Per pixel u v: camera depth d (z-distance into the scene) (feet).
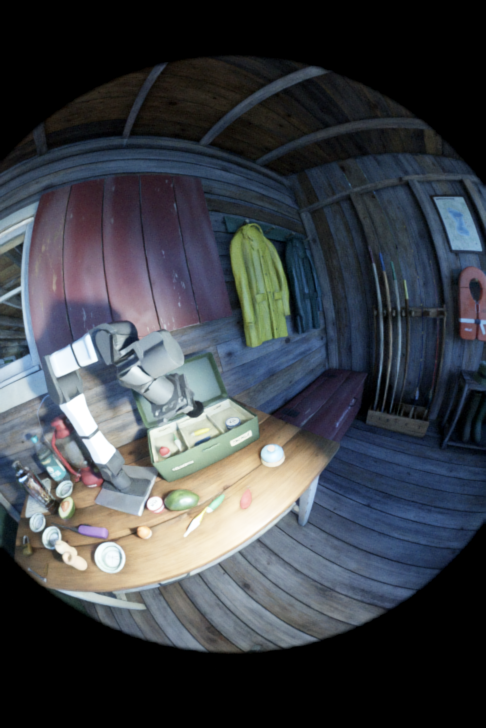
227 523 0.908
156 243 1.840
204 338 2.832
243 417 2.052
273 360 3.838
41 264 1.001
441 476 1.128
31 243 0.805
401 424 3.020
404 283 2.539
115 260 1.588
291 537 1.844
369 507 1.745
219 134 1.803
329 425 2.877
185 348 2.654
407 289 2.826
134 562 0.458
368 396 4.675
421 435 2.450
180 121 1.124
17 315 4.124
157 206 1.724
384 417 3.478
